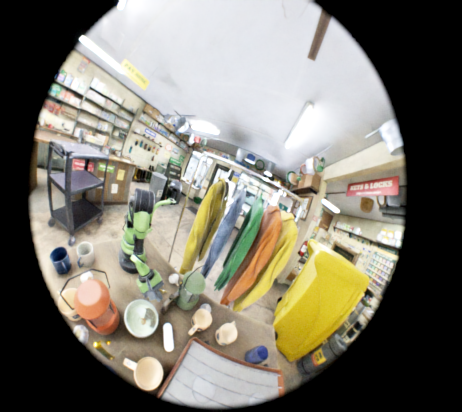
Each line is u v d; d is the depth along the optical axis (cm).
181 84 142.3
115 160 120.8
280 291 135.3
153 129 308.2
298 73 48.7
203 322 27.2
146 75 115.3
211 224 82.9
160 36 42.4
